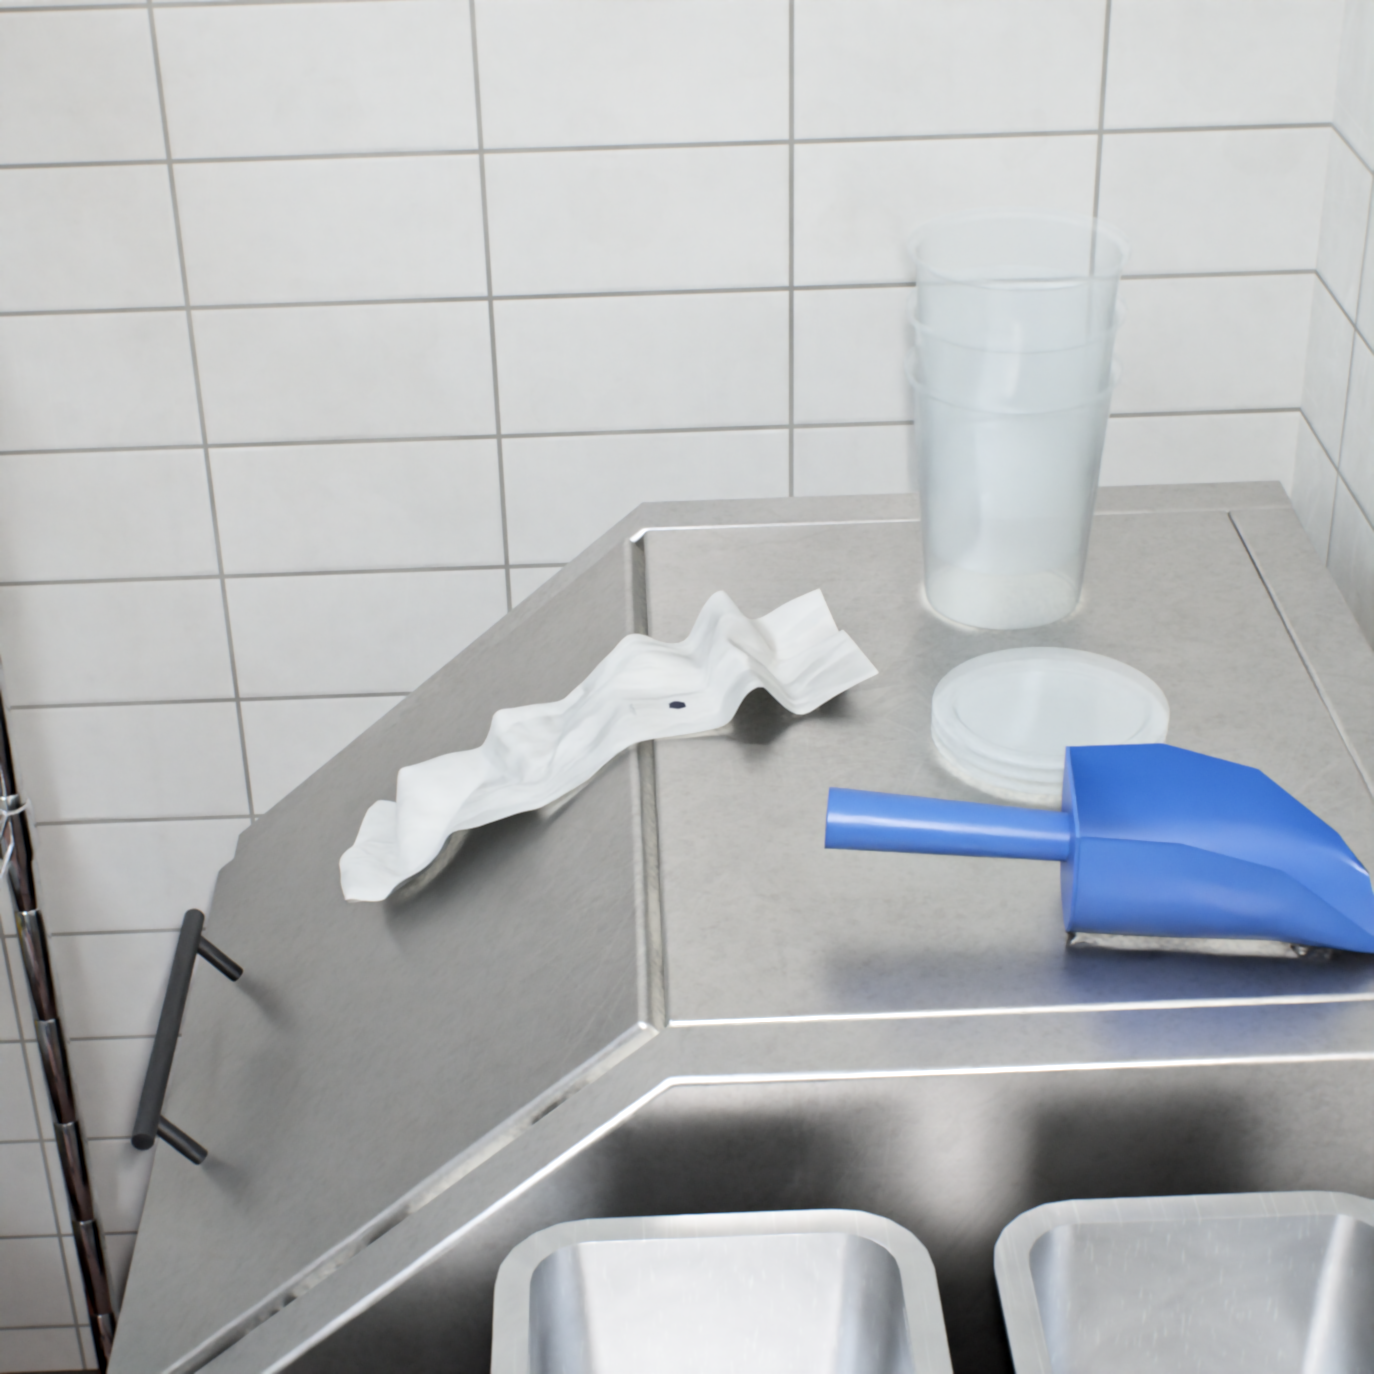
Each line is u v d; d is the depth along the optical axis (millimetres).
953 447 1732
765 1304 1040
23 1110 1994
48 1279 2083
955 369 1703
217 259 1648
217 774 1844
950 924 1142
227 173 1619
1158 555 1454
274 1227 1204
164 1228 1292
